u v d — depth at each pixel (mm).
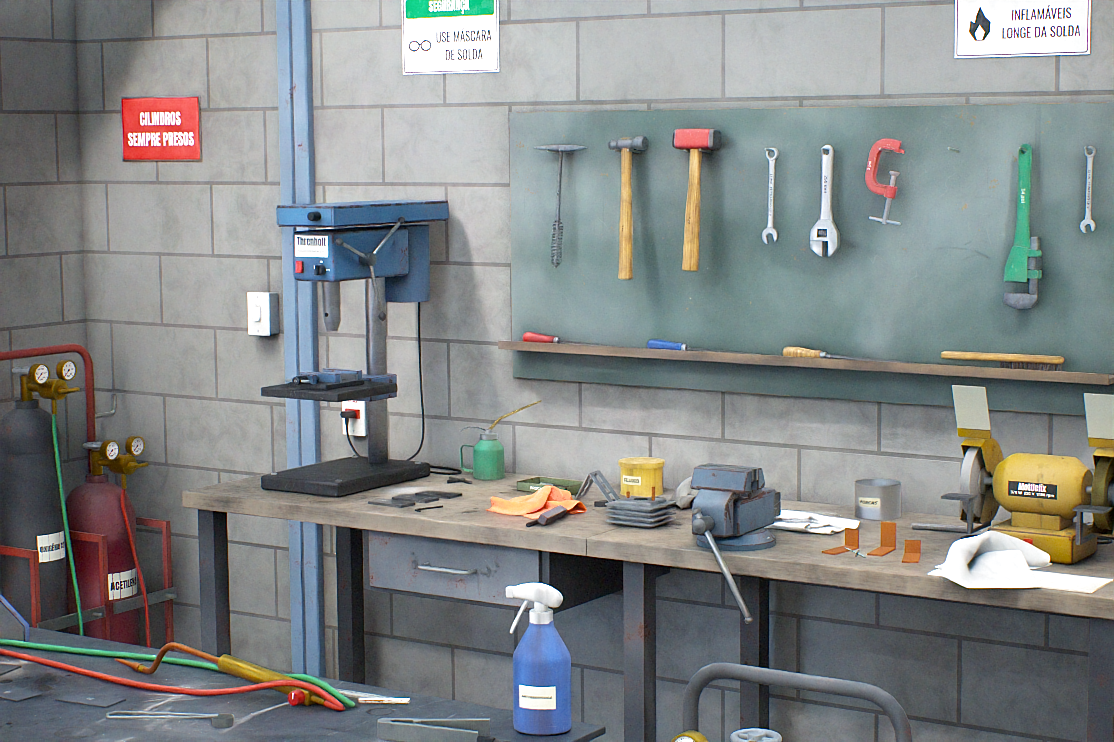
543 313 5129
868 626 4751
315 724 3094
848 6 4624
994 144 4450
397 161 5353
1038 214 4412
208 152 5705
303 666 5667
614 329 5021
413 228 5169
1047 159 4389
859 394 4682
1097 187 4336
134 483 5988
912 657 4698
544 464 5197
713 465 4263
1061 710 4517
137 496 5986
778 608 4874
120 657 3501
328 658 5651
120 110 5870
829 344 4711
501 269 5209
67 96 5919
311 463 5578
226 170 5675
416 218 5117
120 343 5962
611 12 4959
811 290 4722
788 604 4858
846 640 4785
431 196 5305
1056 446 4463
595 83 5004
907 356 4609
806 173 4699
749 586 4785
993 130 4448
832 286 4692
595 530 4442
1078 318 4387
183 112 5734
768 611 4816
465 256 5266
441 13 5227
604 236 5010
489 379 5263
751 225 4789
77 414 6019
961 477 4141
